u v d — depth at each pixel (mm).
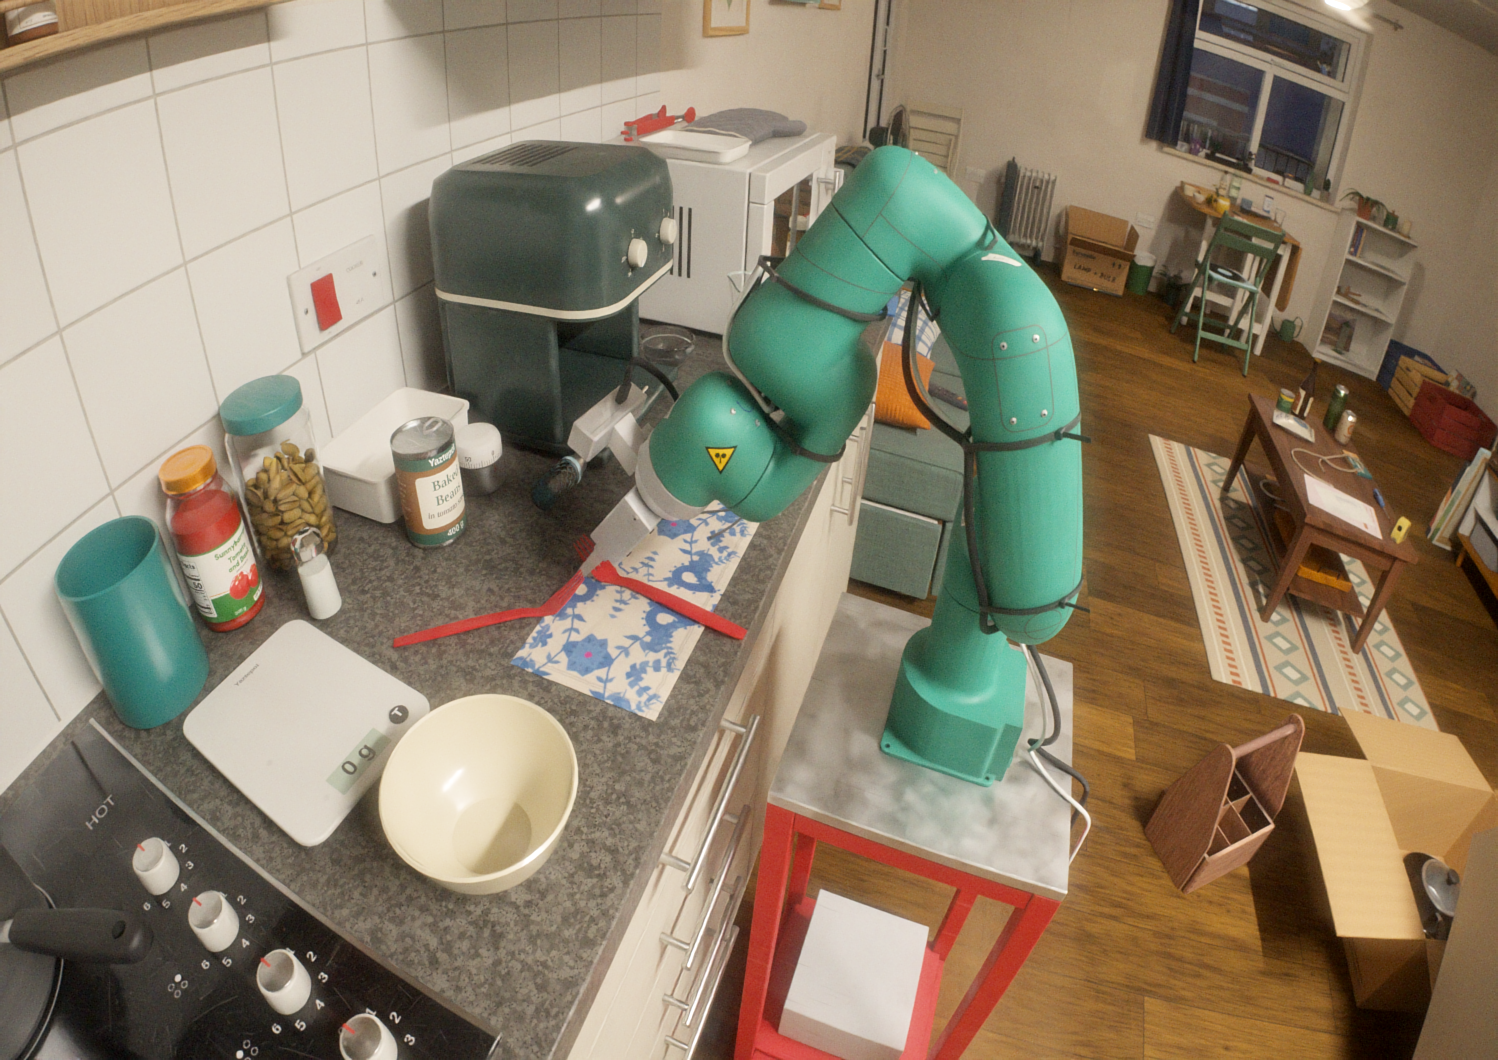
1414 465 3259
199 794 519
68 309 487
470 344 879
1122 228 4806
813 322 528
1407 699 1887
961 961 1360
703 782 777
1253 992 1250
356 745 558
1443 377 3851
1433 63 3276
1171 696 1920
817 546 1235
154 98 513
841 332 534
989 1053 1214
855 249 502
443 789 533
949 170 5050
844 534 1612
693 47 1621
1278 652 2059
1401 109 3536
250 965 418
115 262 523
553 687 649
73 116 441
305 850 499
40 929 297
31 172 418
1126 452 2990
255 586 673
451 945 462
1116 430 3140
